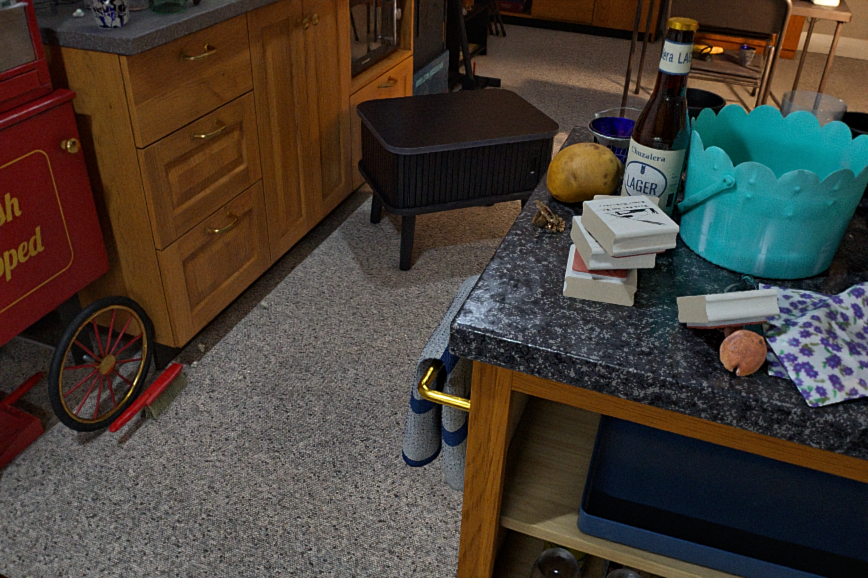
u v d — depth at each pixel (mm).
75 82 1588
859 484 904
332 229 2693
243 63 1899
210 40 1752
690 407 624
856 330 650
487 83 4111
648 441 962
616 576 954
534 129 2353
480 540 845
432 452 928
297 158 2291
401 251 2439
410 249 2433
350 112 2549
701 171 746
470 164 2316
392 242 2626
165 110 1659
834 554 815
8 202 1438
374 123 2358
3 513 1583
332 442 1801
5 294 1480
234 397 1926
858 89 4334
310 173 2376
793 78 4461
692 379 615
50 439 1775
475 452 775
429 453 924
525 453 942
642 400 639
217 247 1980
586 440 964
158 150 1667
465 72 3917
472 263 2521
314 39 2224
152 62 1583
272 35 2000
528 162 2389
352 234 2666
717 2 2844
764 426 607
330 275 2433
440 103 2533
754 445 644
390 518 1613
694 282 743
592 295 708
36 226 1519
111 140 1635
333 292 2350
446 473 912
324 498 1654
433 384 862
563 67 4466
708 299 617
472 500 815
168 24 1569
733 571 789
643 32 5016
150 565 1490
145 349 1888
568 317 686
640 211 679
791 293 718
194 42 1699
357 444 1798
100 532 1553
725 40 4840
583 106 3885
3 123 1382
